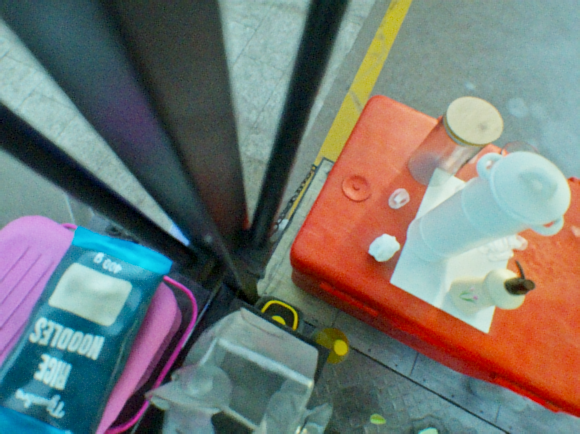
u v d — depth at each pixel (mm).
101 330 406
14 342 401
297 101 200
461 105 597
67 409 380
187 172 146
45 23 88
